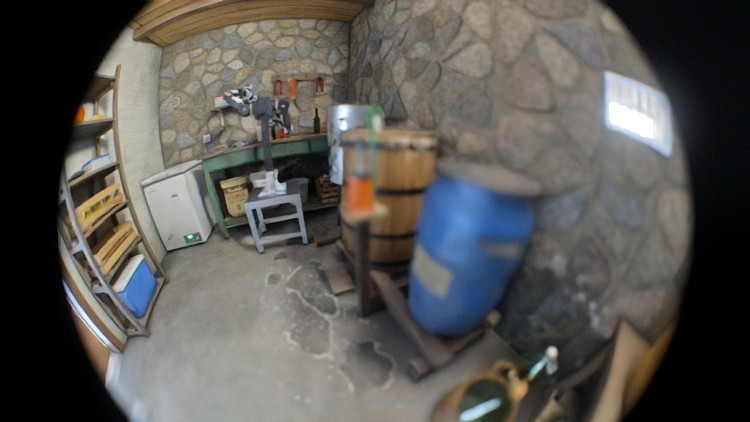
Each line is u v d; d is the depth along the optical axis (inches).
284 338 32.11
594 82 8.40
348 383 25.34
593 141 12.18
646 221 6.40
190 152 56.12
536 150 21.09
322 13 48.94
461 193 18.05
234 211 65.64
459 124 33.73
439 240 20.30
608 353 7.65
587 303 15.11
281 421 16.68
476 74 25.38
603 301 12.43
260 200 49.41
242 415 15.21
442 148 39.60
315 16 50.60
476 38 21.53
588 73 8.54
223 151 48.42
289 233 58.55
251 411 16.58
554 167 19.01
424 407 20.99
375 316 39.26
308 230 71.01
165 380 12.50
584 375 10.28
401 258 38.67
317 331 34.83
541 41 11.90
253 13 34.65
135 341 14.29
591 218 14.91
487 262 17.57
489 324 27.81
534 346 23.48
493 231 16.20
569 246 18.70
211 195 53.15
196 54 34.94
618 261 10.73
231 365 23.40
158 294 30.97
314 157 88.03
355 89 73.60
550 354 15.59
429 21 27.92
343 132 32.14
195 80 42.07
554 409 10.64
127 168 24.74
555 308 20.49
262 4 30.90
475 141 31.25
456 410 14.07
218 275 44.89
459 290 20.40
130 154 25.27
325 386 24.35
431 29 28.69
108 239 15.78
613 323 9.68
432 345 24.84
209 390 16.65
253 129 68.03
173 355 18.78
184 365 18.37
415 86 41.35
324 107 78.61
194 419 9.47
